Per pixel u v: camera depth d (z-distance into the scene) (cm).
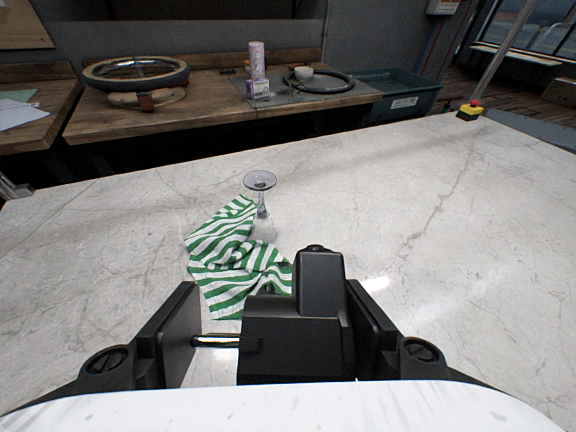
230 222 57.0
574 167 83.7
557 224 62.8
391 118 144.2
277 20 127.1
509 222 62.8
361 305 9.0
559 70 374.7
